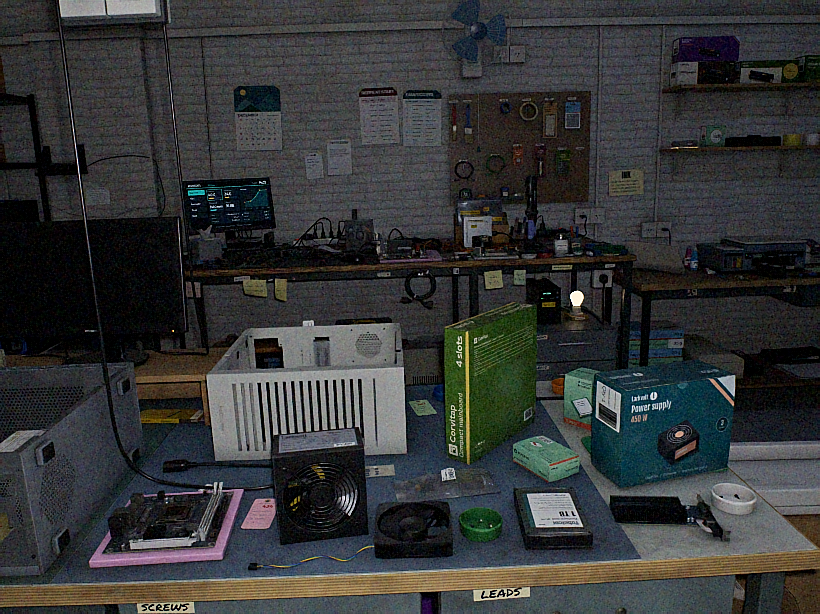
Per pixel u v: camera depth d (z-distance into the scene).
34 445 0.924
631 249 3.348
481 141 3.493
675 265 3.244
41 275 1.466
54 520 0.971
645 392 1.094
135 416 1.318
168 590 0.911
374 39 3.384
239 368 1.513
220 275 2.732
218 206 3.339
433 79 3.437
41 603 0.910
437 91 3.450
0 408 1.279
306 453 0.970
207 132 3.461
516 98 3.449
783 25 3.426
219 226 3.339
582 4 3.376
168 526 1.026
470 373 1.199
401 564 0.935
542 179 3.547
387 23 3.348
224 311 3.676
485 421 1.262
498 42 3.166
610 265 2.781
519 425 1.377
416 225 3.603
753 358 3.653
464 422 1.224
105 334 1.483
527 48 3.416
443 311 3.714
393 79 3.431
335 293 3.673
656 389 1.099
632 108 3.499
